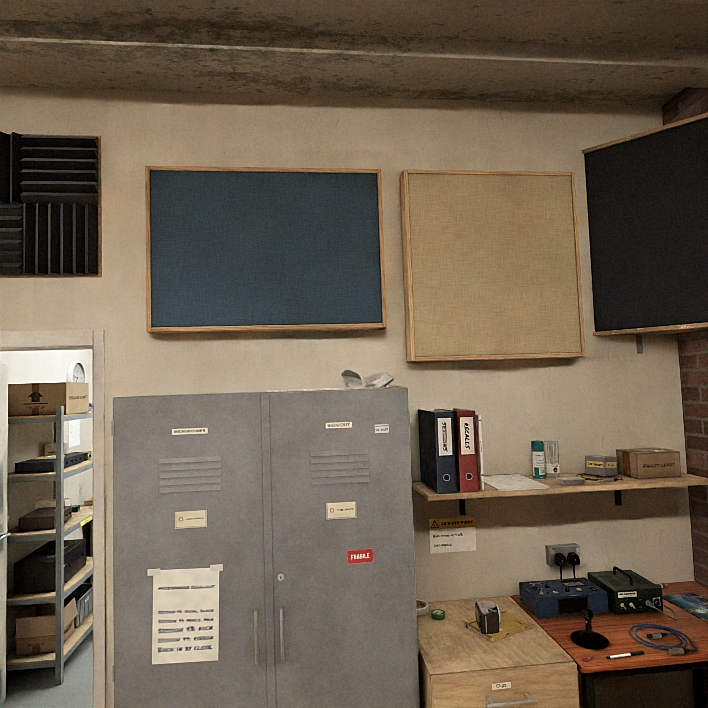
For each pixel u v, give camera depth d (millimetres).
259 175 2182
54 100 2202
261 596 1695
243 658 1677
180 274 2120
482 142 2401
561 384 2369
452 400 2308
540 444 2200
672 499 2392
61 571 3303
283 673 1688
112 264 2185
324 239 2195
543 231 2305
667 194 2229
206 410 1714
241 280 2146
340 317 2181
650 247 2265
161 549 1671
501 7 1718
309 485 1735
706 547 2306
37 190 2146
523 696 1678
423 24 1889
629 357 2413
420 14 1738
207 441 1708
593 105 2475
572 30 1948
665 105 2488
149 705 1637
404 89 2302
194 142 2256
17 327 2128
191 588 1673
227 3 1660
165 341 2189
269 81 2209
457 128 2392
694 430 2357
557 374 2370
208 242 2141
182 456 1696
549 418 2352
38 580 3346
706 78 2169
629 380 2406
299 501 1728
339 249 2199
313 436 1747
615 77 2140
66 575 3517
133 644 1643
